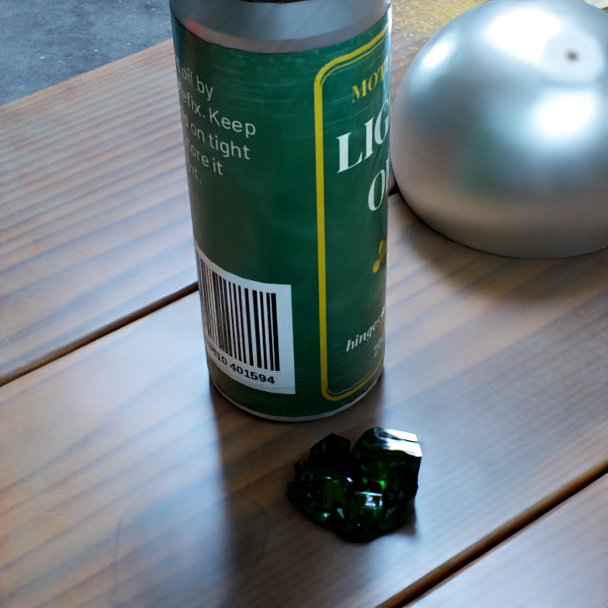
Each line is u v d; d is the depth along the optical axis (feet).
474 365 1.573
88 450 1.491
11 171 1.863
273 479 1.455
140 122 1.941
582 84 1.616
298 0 1.155
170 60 2.057
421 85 1.700
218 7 1.176
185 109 1.292
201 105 1.258
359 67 1.226
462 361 1.578
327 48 1.190
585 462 1.463
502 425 1.504
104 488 1.451
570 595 1.339
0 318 1.649
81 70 7.284
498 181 1.634
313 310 1.392
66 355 1.601
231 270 1.376
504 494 1.433
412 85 1.721
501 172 1.629
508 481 1.446
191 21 1.202
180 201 1.807
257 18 1.167
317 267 1.355
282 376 1.454
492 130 1.623
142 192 1.823
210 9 1.181
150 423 1.518
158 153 1.886
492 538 1.395
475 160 1.638
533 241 1.674
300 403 1.482
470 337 1.607
